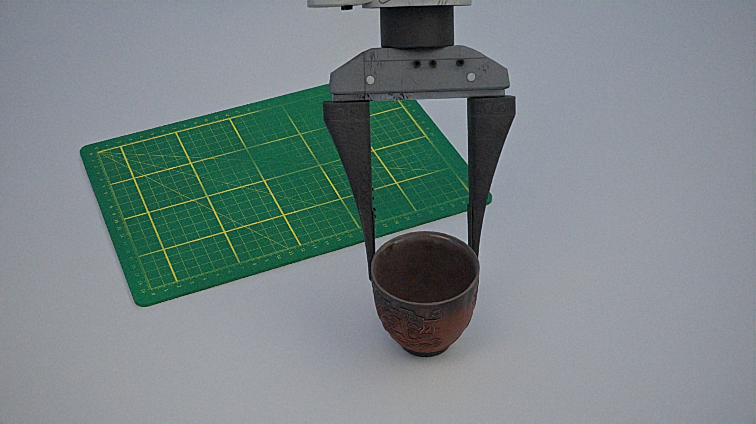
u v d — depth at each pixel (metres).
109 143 1.021
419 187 0.960
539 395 0.787
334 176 0.975
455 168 0.978
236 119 1.044
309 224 0.928
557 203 0.944
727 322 0.835
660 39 1.132
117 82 1.102
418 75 0.780
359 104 0.784
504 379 0.799
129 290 0.879
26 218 0.949
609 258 0.891
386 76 0.778
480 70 0.782
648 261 0.887
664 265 0.883
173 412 0.785
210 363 0.818
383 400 0.787
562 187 0.959
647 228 0.916
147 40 1.160
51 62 1.133
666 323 0.835
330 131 0.789
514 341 0.826
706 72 1.085
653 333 0.828
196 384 0.804
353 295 0.867
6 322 0.856
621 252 0.896
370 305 0.859
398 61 0.777
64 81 1.106
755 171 0.968
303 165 0.988
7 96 1.089
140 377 0.810
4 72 1.121
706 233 0.910
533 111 1.045
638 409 0.775
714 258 0.887
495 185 0.964
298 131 1.027
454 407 0.781
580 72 1.092
